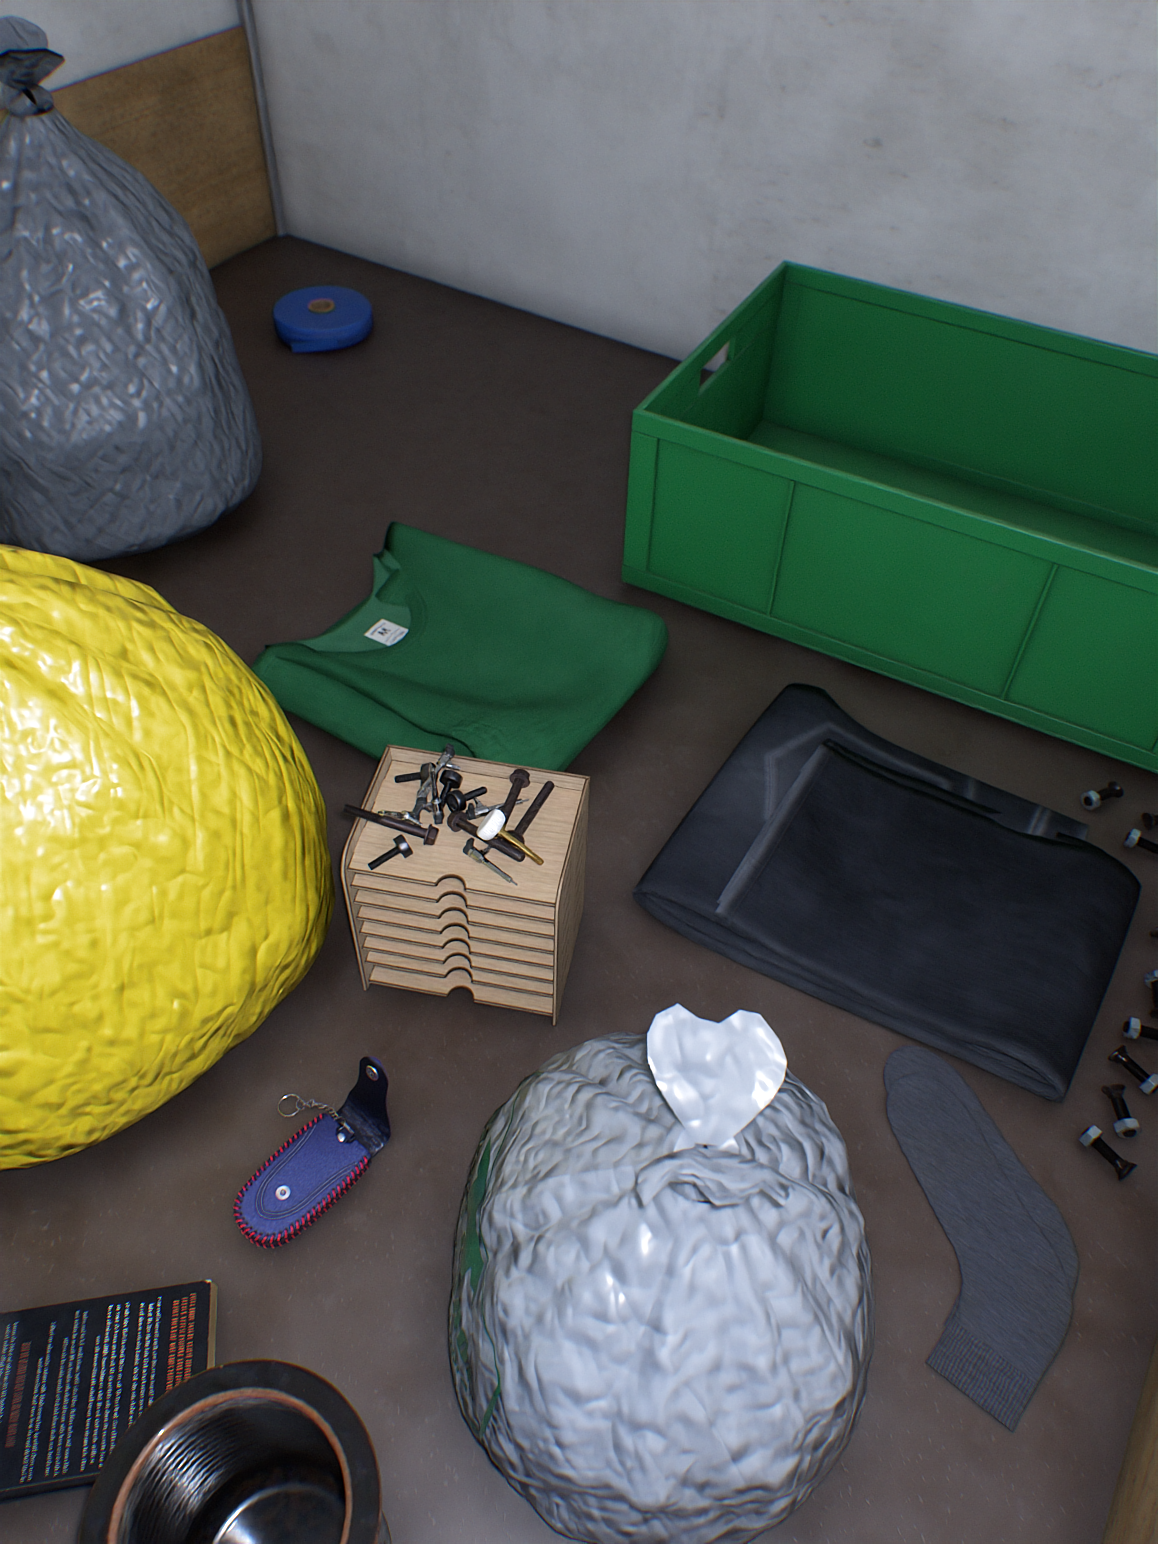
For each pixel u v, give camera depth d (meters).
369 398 1.583
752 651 1.255
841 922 0.990
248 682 0.842
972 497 1.441
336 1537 0.694
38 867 0.703
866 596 1.174
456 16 1.532
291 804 0.848
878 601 1.171
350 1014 0.943
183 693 0.774
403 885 0.863
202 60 1.665
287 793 0.844
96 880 0.727
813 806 1.052
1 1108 0.750
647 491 1.218
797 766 1.080
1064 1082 0.896
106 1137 0.833
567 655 1.190
